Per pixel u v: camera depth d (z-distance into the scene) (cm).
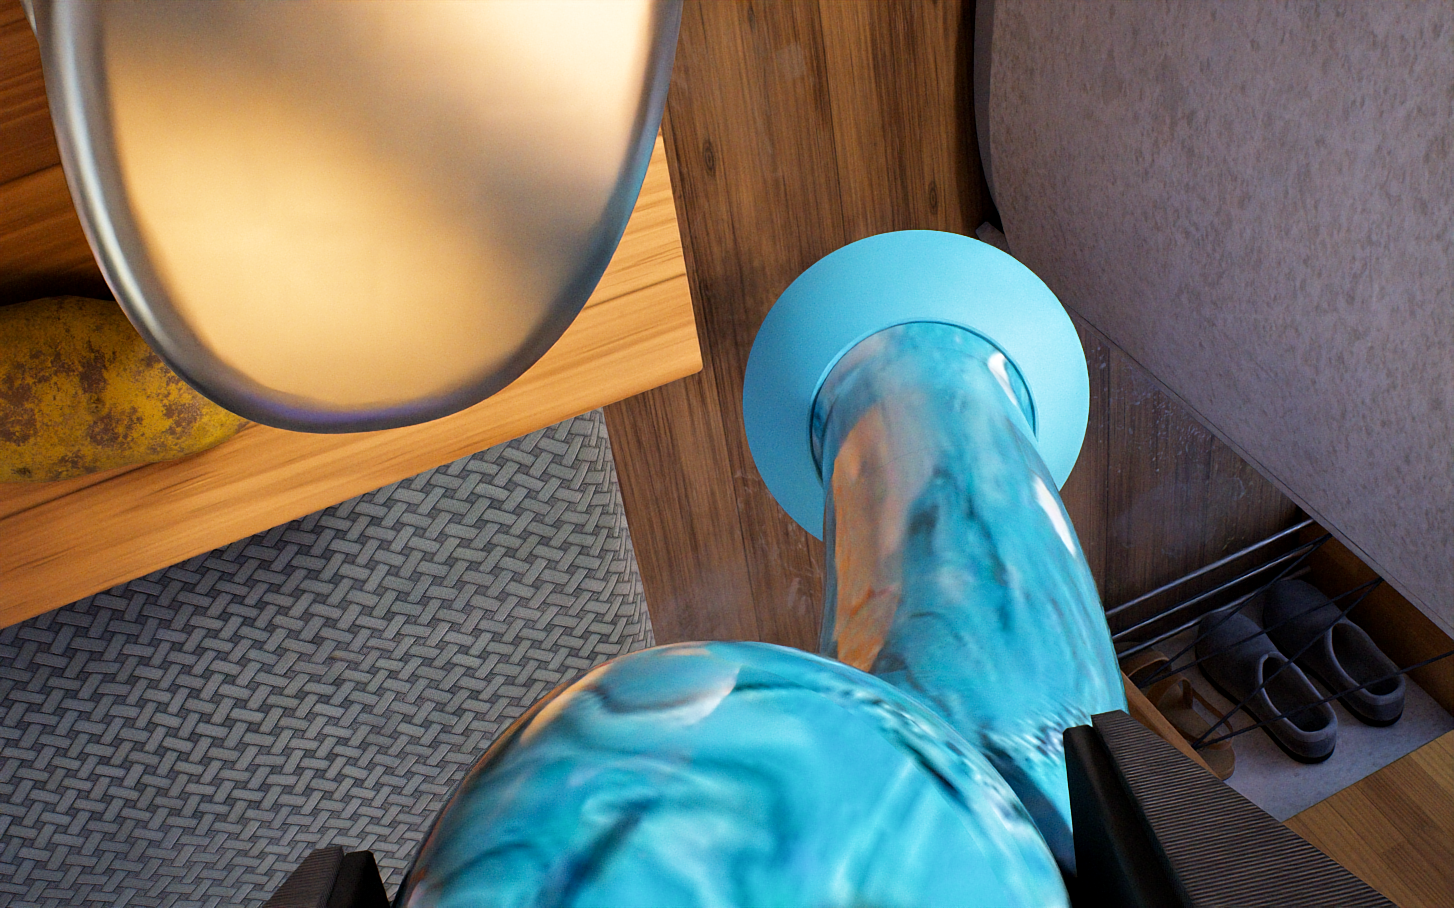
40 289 37.6
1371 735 185.0
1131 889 8.3
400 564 81.2
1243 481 194.4
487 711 88.5
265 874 88.3
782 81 138.9
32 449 36.1
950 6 141.5
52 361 35.6
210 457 42.0
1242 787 182.3
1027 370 24.0
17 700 76.2
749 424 25.9
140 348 36.6
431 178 17.4
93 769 80.0
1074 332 25.2
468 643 85.4
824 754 8.3
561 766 8.5
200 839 85.1
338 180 16.9
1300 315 106.9
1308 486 115.1
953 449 18.3
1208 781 8.8
